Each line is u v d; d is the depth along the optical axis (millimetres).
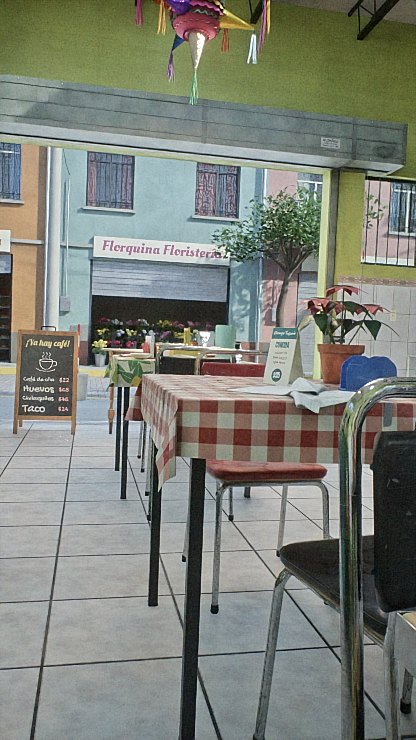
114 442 4955
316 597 2070
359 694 569
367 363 1537
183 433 1188
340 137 5857
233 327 3357
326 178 6374
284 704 1448
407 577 566
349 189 6338
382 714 1424
